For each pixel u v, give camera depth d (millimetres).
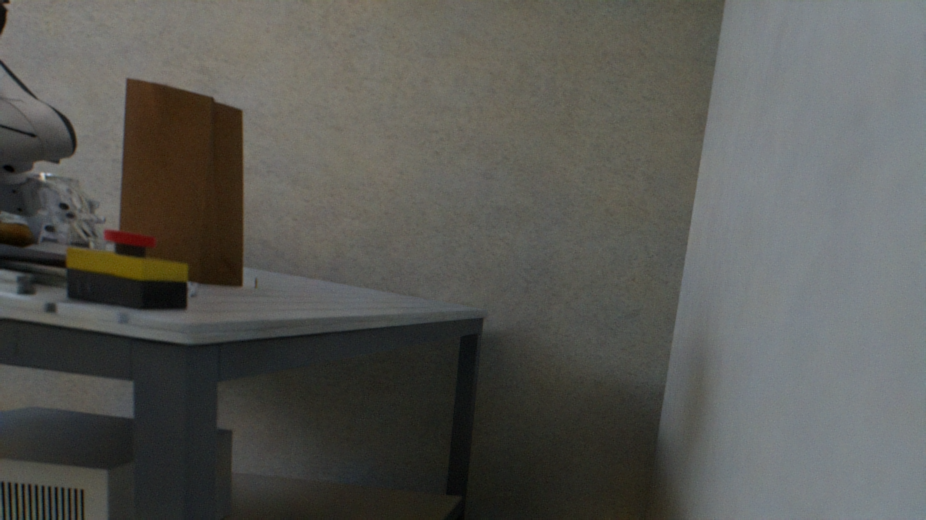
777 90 608
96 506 1084
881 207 273
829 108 392
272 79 1632
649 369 1981
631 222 1877
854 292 292
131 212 962
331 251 1741
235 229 1048
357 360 1812
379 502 1681
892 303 245
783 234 477
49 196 1246
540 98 1761
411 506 1695
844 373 290
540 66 1744
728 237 842
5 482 1049
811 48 475
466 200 1779
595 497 2035
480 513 1974
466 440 1812
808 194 414
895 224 254
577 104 1782
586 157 1816
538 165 1796
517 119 1761
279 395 1792
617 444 2012
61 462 1069
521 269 1846
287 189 1690
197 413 640
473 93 1726
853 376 277
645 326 1950
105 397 1710
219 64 1603
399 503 1700
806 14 515
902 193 251
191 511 652
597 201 1846
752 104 792
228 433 1397
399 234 1764
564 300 1887
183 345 611
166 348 608
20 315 570
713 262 1001
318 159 1689
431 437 1897
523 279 1852
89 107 1571
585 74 1770
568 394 1948
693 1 1784
